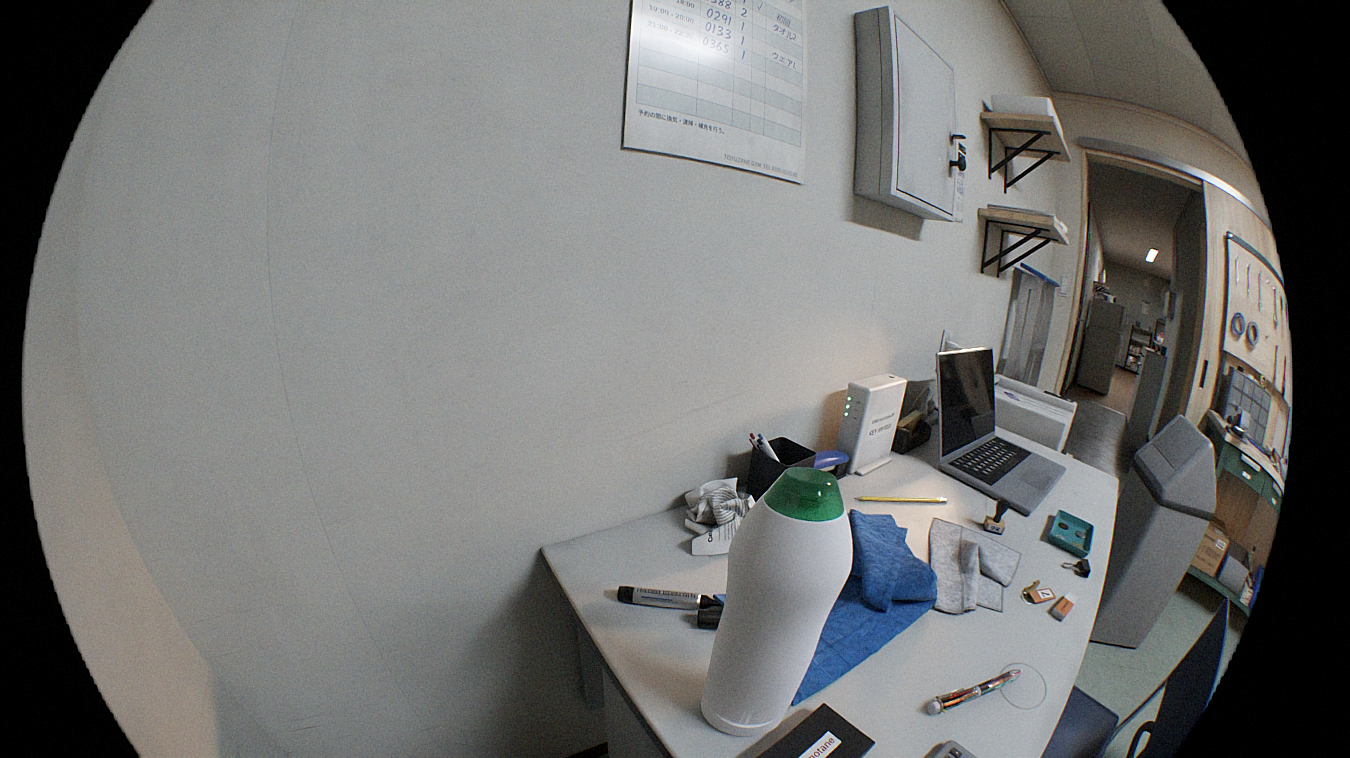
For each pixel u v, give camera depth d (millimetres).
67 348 115
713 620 419
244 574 331
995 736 240
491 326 430
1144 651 666
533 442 496
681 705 332
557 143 403
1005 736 235
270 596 354
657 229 496
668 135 457
